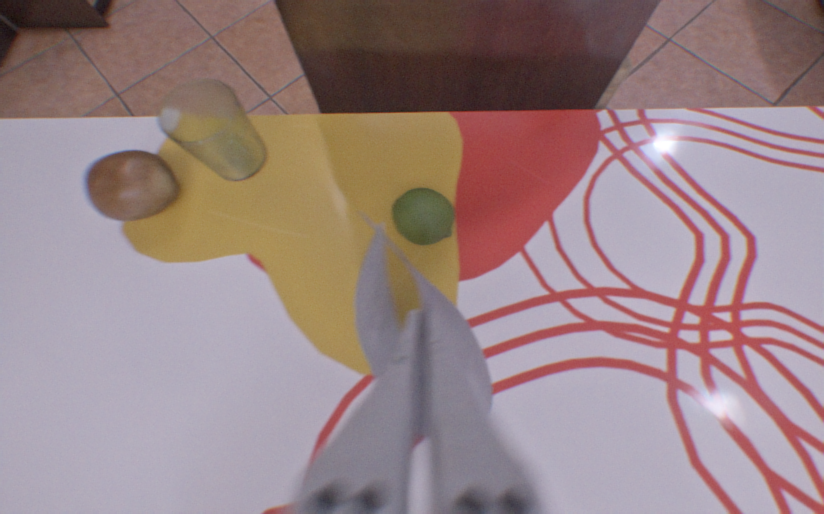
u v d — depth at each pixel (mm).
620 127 466
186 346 393
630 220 423
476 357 275
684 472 337
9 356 397
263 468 351
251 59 1485
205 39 1533
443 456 61
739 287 392
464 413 73
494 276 406
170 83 1458
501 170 451
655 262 405
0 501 350
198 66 1483
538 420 356
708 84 1357
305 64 484
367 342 204
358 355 383
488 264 411
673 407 355
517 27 419
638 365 369
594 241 416
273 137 481
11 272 430
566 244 416
